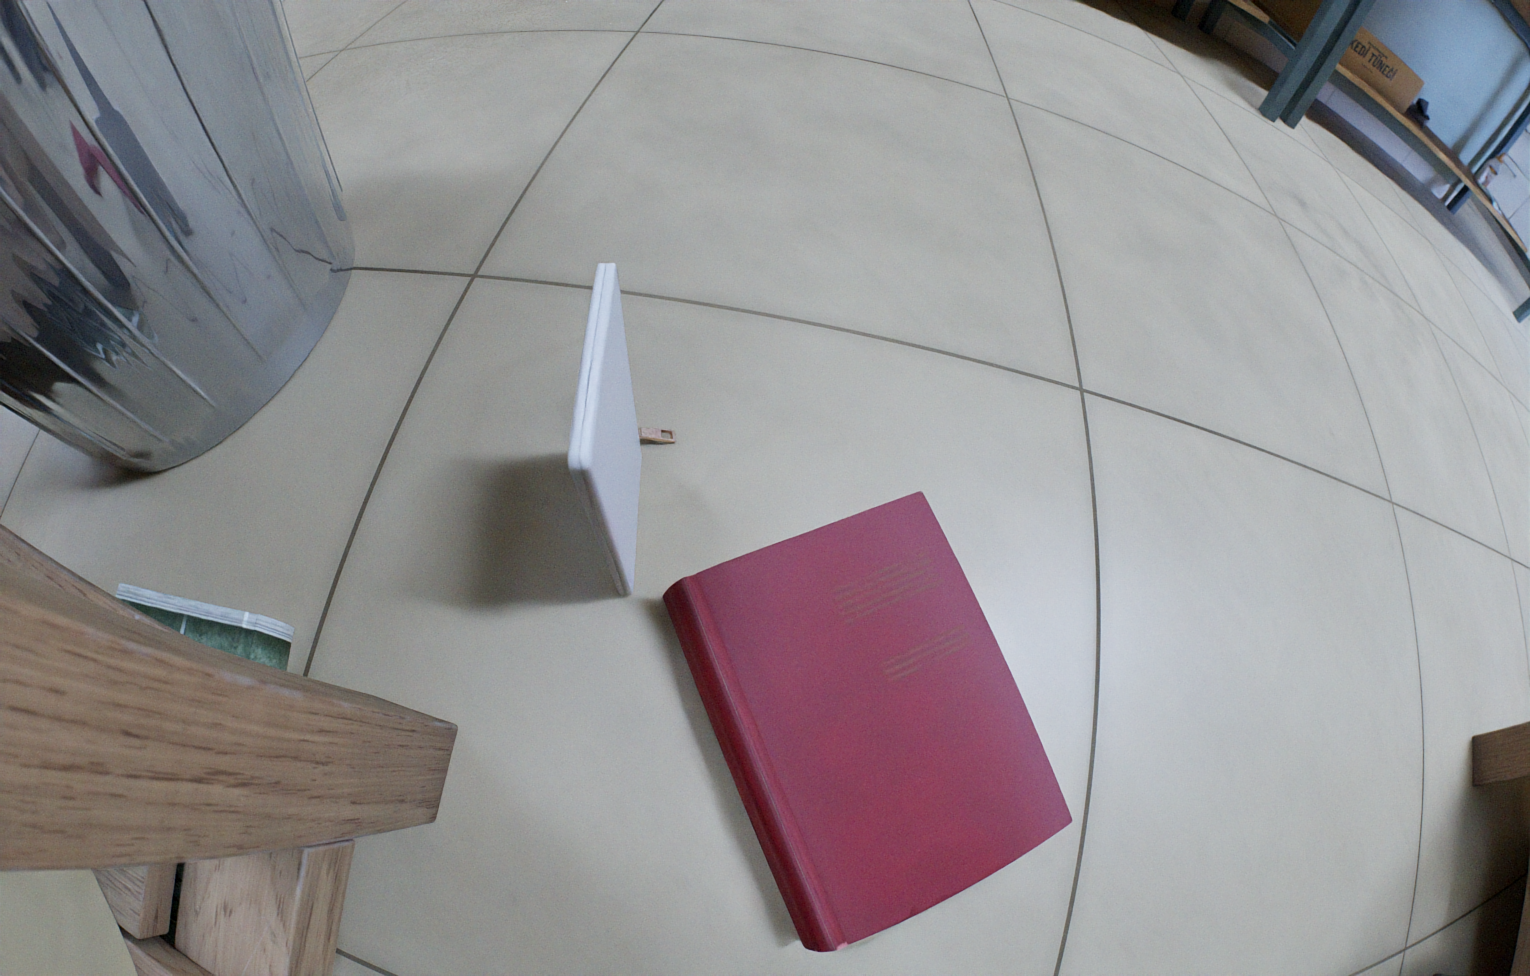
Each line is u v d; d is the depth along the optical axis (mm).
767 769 273
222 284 296
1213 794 284
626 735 310
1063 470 382
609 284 224
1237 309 472
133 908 128
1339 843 251
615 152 512
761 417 393
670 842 287
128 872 134
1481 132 621
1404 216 729
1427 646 312
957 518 366
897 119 557
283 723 155
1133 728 307
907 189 501
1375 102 862
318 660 319
